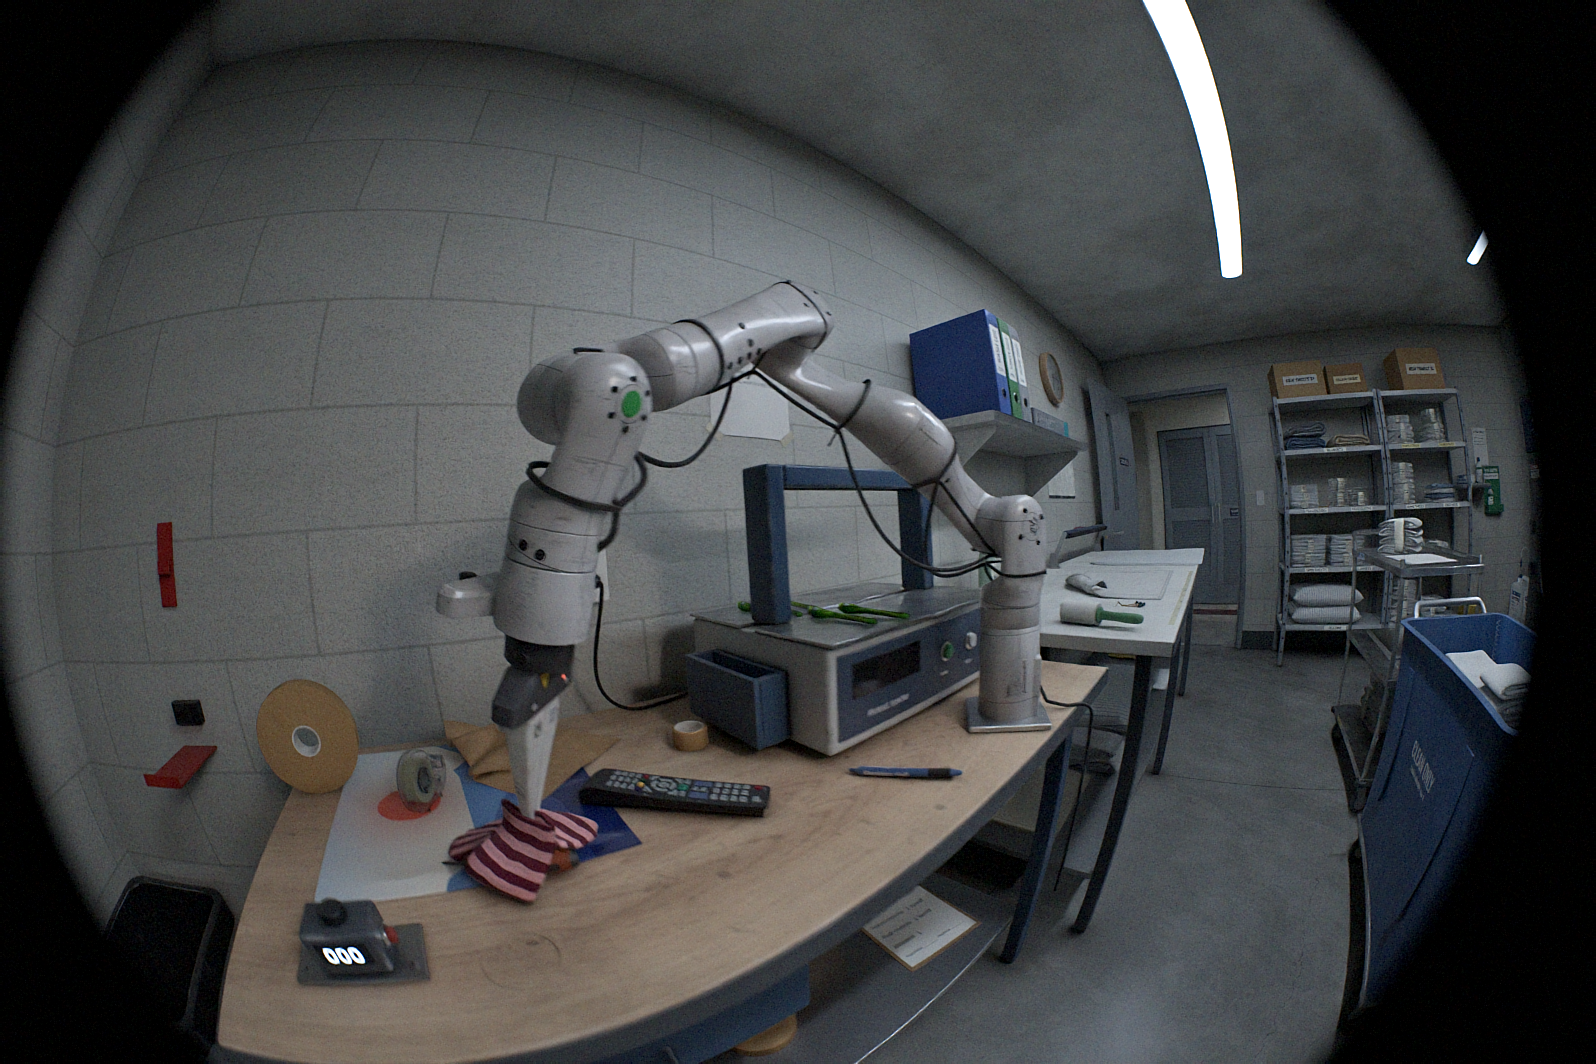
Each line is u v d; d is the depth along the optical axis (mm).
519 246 738
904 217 1518
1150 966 563
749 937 280
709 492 994
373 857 296
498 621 299
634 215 883
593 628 835
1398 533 652
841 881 343
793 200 1172
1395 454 1171
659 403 371
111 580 228
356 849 298
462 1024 147
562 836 375
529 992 197
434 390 663
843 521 1231
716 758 612
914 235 1546
